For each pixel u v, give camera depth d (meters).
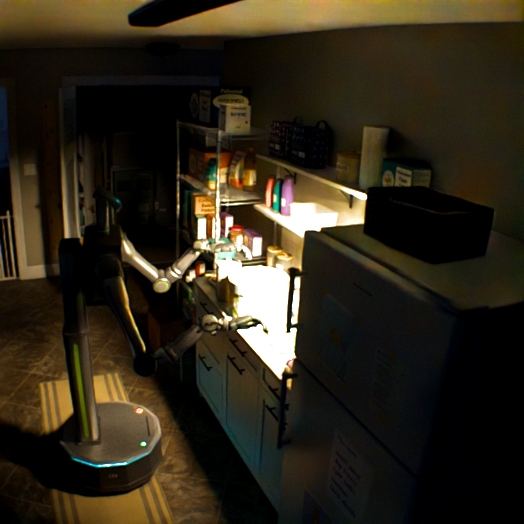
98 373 3.832
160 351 2.192
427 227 1.424
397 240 1.547
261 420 2.572
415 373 1.255
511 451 1.456
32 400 3.429
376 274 1.373
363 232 1.701
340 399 1.596
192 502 2.672
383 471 1.408
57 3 1.814
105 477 2.591
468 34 1.838
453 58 1.933
